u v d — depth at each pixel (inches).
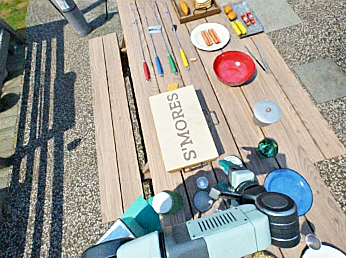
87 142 71.95
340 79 71.56
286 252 28.31
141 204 40.10
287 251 28.34
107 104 57.28
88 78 85.16
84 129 74.44
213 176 33.83
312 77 73.17
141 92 42.98
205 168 34.56
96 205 62.11
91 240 58.06
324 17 85.35
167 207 22.18
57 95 82.96
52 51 94.93
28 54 95.65
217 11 50.29
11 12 111.31
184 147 32.61
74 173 67.42
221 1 97.10
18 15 109.67
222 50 45.73
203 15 50.29
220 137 36.66
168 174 34.79
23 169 70.13
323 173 59.02
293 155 33.84
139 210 39.66
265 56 58.59
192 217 31.49
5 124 79.26
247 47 59.59
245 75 41.12
